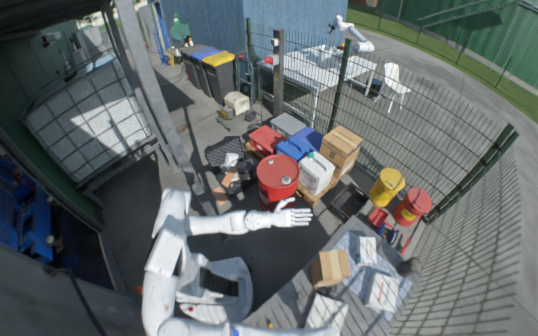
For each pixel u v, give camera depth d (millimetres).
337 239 1076
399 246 1815
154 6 4912
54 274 664
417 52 6971
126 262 1713
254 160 2633
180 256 588
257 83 3490
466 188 1358
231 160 2260
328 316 784
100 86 1388
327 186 2176
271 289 1628
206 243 1913
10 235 1059
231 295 1115
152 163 2634
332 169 1936
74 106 1271
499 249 1544
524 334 764
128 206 2168
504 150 928
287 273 1723
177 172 2520
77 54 3434
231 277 1206
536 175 2286
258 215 854
